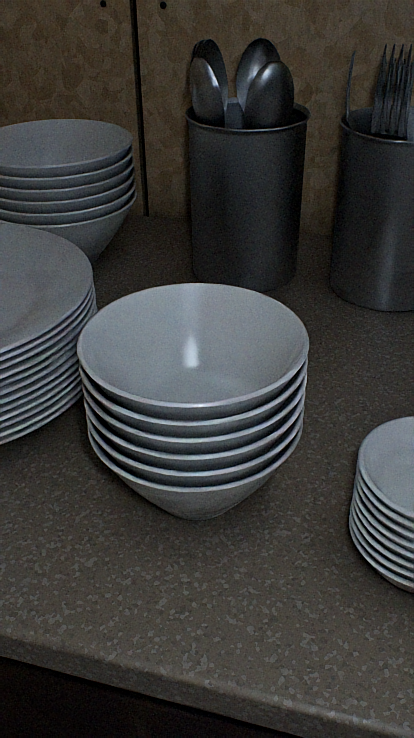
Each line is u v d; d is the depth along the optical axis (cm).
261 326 38.6
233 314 39.6
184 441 31.7
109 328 37.7
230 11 64.6
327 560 36.7
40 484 41.6
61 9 68.6
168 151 73.5
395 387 49.3
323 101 66.6
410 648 32.4
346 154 54.3
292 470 42.4
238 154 54.2
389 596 34.8
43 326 41.0
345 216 56.4
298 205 59.3
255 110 52.3
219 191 56.4
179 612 34.2
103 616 34.0
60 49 70.8
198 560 36.8
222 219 57.6
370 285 57.2
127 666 32.1
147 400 30.9
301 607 34.3
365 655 32.1
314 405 47.7
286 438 34.8
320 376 50.5
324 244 69.2
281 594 35.0
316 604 34.4
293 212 58.8
